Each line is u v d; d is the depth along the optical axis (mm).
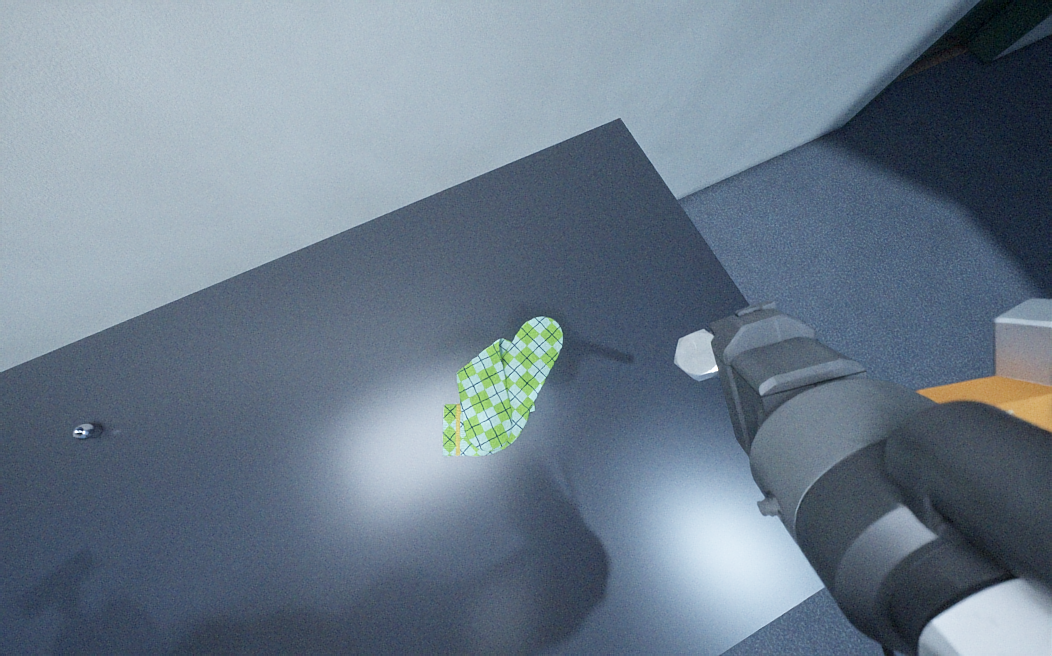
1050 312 147
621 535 452
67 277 566
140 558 442
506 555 445
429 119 602
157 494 461
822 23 847
